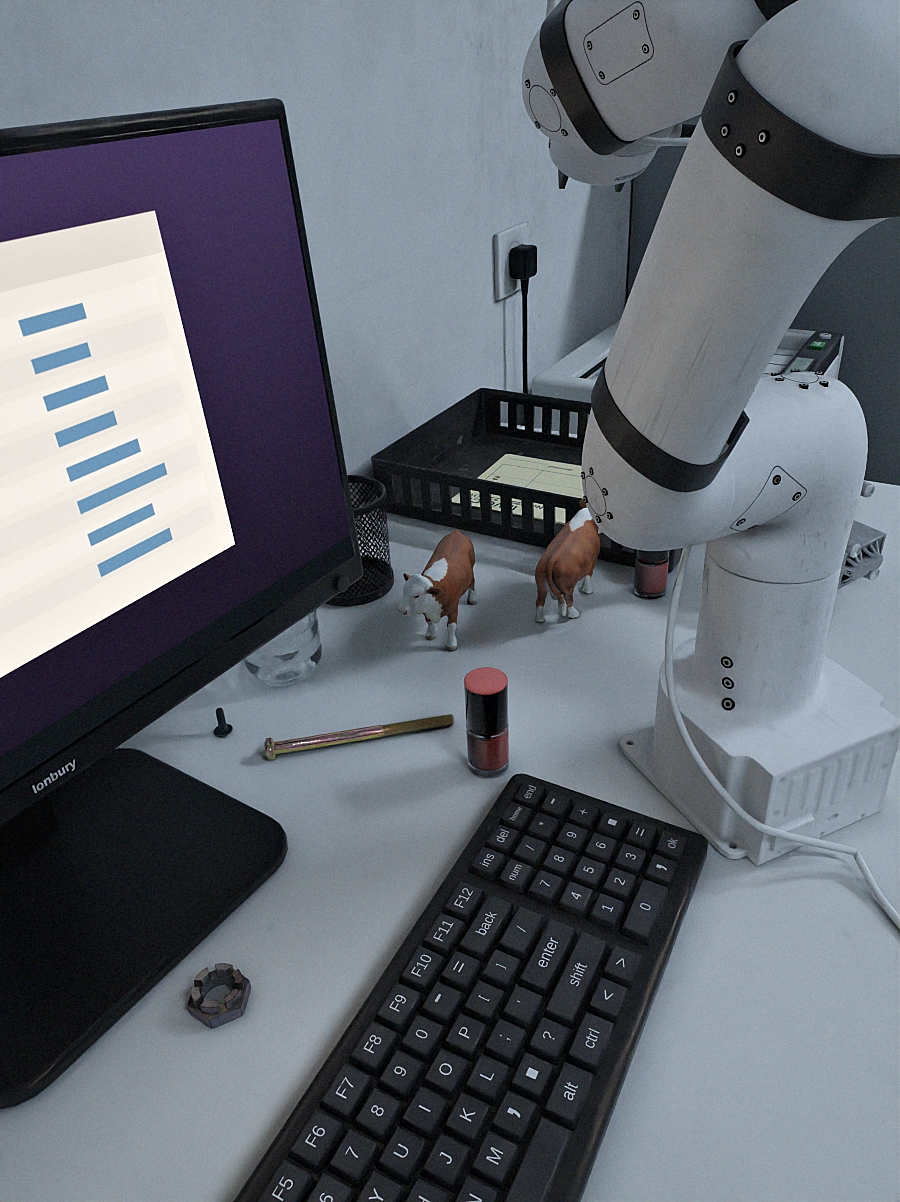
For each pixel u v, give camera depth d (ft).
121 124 1.522
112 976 1.712
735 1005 1.647
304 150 2.826
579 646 2.623
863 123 1.011
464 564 2.643
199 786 2.141
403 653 2.633
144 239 1.595
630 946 1.708
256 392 1.874
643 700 2.401
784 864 1.916
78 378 1.545
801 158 1.039
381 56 3.038
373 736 2.299
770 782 1.797
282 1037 1.635
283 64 2.671
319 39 2.774
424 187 3.417
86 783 2.167
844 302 4.836
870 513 3.235
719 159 1.120
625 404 1.419
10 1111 1.543
